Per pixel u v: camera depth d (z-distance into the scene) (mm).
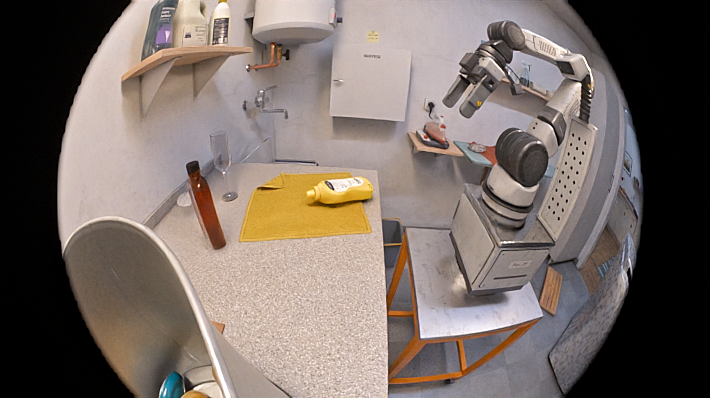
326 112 1487
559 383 403
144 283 125
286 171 851
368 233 577
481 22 1010
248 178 792
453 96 429
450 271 622
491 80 323
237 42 820
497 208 466
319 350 312
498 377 783
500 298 517
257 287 410
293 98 1442
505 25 257
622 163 676
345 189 642
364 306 395
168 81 481
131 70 256
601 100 660
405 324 1218
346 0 1051
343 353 310
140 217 455
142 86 360
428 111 1429
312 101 1450
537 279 1414
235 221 579
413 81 1330
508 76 335
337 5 1075
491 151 1375
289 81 1377
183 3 284
